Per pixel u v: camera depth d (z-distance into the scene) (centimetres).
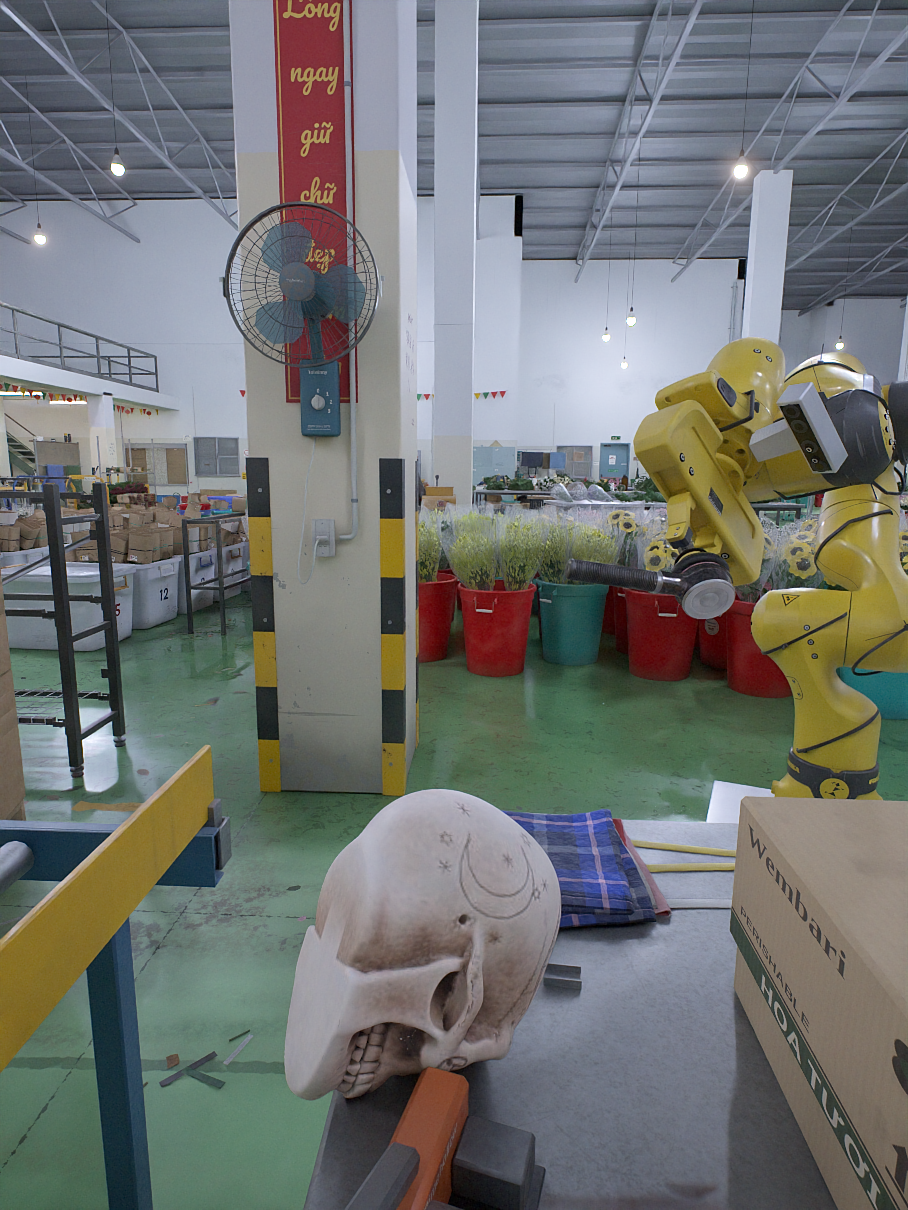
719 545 68.9
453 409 956.9
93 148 1655.8
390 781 247.0
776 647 103.3
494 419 1953.7
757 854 46.9
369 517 231.3
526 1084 44.1
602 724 320.8
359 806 240.4
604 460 2401.2
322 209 196.2
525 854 44.7
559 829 71.7
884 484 107.7
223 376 1972.5
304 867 203.2
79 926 54.5
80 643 437.9
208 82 1403.7
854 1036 34.3
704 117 1499.7
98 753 283.5
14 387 1391.2
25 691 288.7
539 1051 46.6
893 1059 31.0
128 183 1817.7
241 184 215.2
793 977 41.1
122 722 290.0
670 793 252.1
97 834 77.2
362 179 213.1
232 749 288.7
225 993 154.0
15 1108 125.9
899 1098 30.5
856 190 1809.7
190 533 555.1
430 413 1960.1
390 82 208.0
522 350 2335.9
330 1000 40.6
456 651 449.3
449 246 920.4
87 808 237.3
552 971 54.0
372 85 208.4
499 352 1921.5
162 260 1926.0
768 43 1276.8
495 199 1853.7
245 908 183.9
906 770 273.4
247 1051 138.7
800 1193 37.5
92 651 442.1
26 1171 114.6
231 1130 122.1
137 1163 82.3
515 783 259.2
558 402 2359.2
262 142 212.8
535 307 2309.8
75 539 494.9
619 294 2288.9
